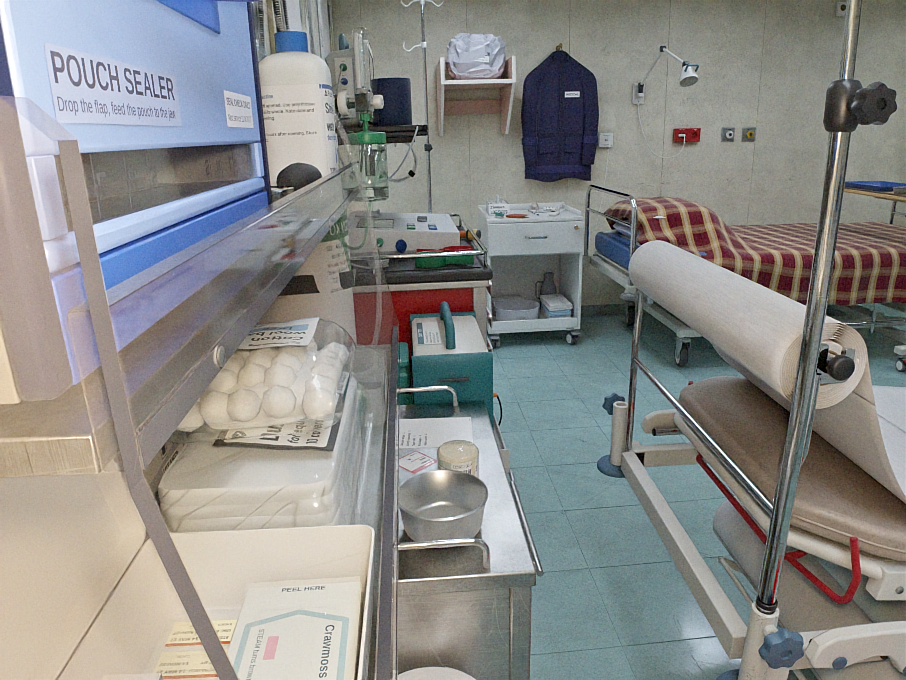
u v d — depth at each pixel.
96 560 0.448
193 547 0.497
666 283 1.105
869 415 0.785
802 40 3.723
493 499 0.830
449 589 0.689
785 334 0.749
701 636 1.500
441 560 0.713
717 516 1.491
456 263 1.463
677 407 1.123
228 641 0.468
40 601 0.382
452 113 3.708
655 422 1.474
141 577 0.465
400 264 1.495
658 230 3.116
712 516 1.977
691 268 1.059
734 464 0.918
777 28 3.692
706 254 3.035
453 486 0.809
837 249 3.047
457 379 1.163
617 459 1.471
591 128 3.707
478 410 1.099
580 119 3.699
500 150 3.811
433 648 0.723
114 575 0.441
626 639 1.504
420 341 1.244
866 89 0.558
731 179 3.961
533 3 3.566
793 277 2.994
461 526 0.718
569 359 3.399
